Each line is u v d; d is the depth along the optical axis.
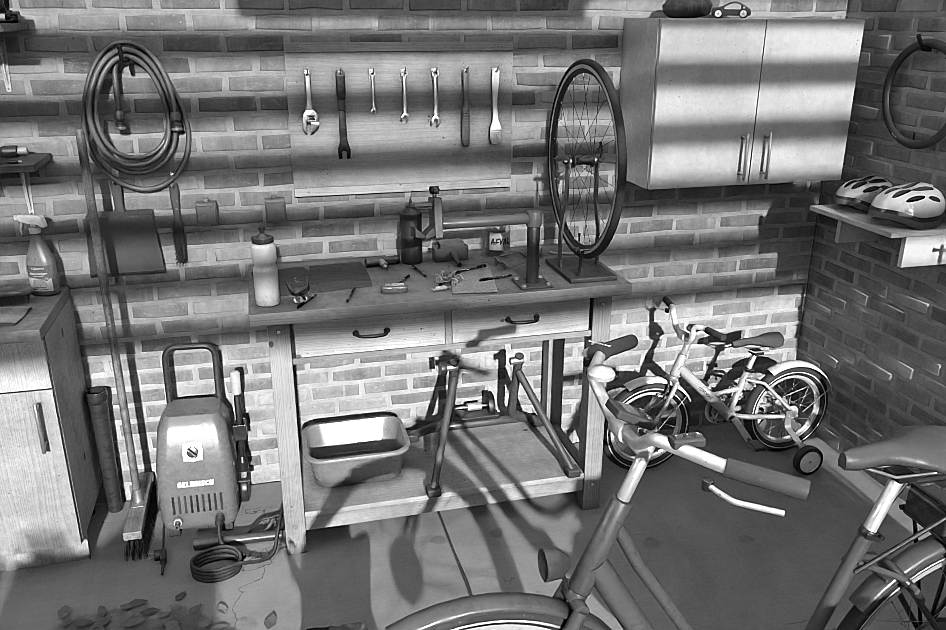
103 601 2.600
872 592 1.737
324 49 2.772
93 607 2.573
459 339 2.721
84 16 2.584
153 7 2.624
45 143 2.672
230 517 2.928
